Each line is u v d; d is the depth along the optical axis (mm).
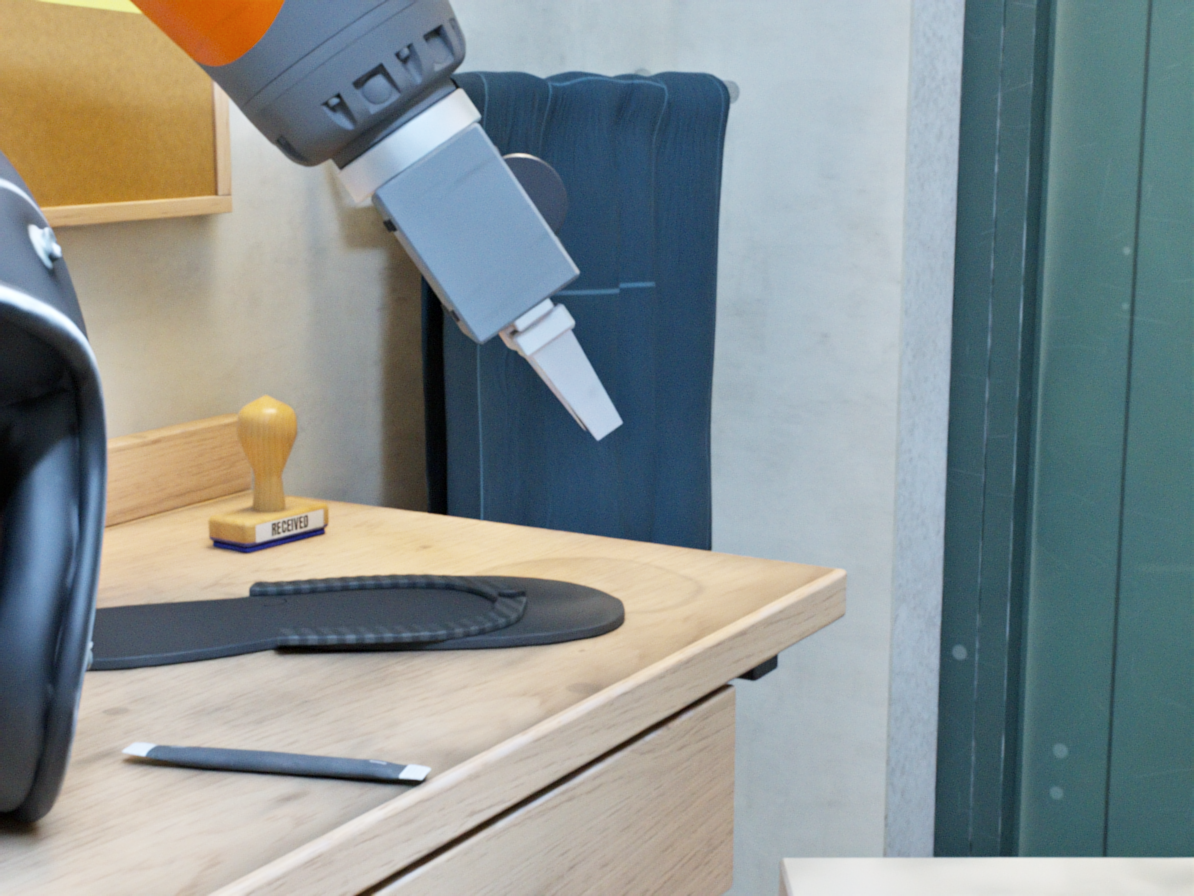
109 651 850
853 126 1591
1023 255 1658
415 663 854
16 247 587
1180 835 1709
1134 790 1723
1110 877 764
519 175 877
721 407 1687
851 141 1593
